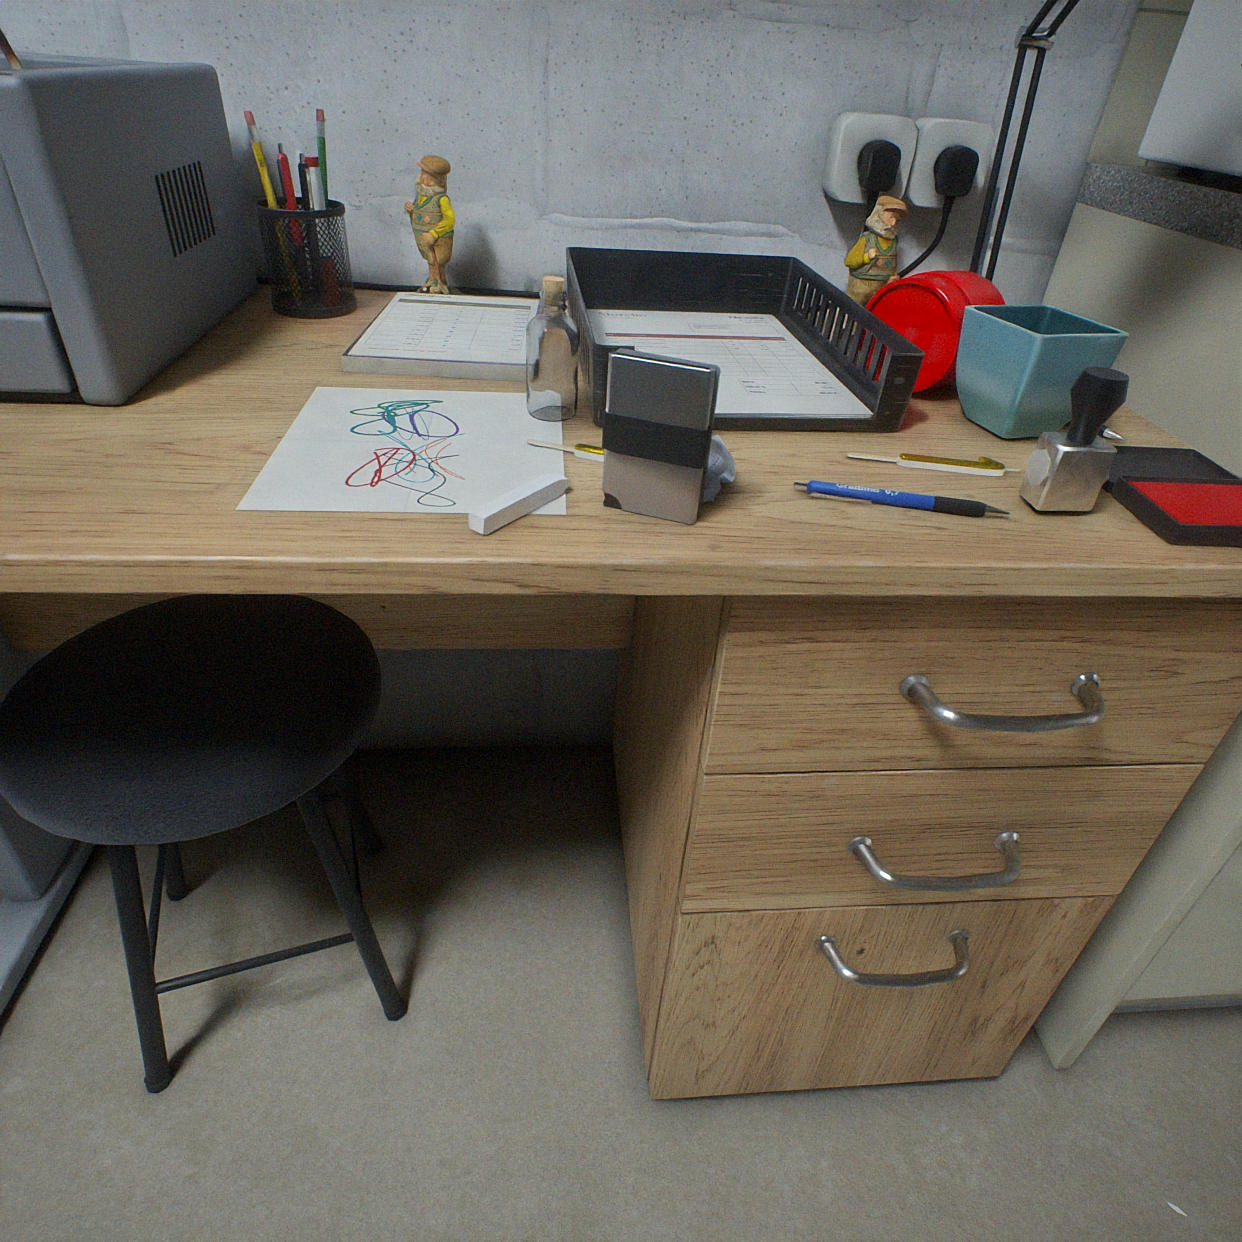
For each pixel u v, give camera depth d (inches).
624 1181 33.25
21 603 36.67
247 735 27.88
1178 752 24.70
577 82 32.66
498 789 50.26
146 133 24.27
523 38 31.66
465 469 21.18
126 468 20.03
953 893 27.91
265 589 17.52
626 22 31.67
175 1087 35.06
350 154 33.36
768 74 33.11
